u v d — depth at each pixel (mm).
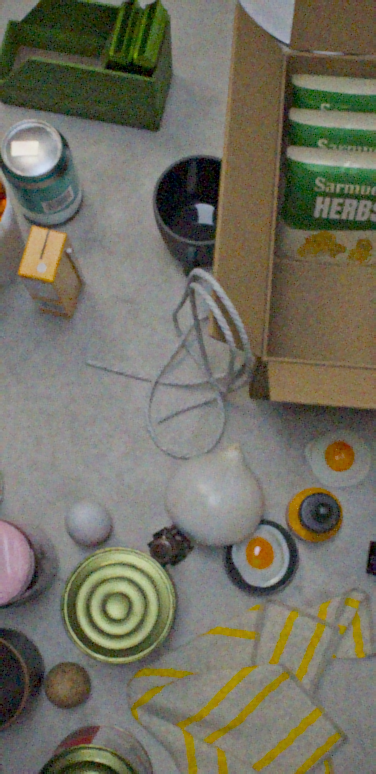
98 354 864
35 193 802
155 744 792
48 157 784
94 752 706
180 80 920
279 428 846
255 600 816
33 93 881
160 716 788
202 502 748
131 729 795
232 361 677
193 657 794
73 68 818
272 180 714
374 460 839
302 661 794
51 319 871
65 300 818
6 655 802
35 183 788
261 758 777
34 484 840
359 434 844
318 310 863
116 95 851
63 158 789
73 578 735
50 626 814
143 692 777
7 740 795
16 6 940
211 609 815
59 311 849
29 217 873
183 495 756
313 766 776
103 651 722
